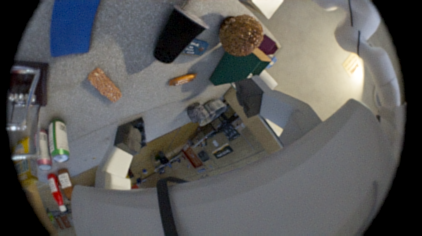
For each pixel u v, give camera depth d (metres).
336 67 0.522
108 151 0.054
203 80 0.560
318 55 0.622
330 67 0.571
